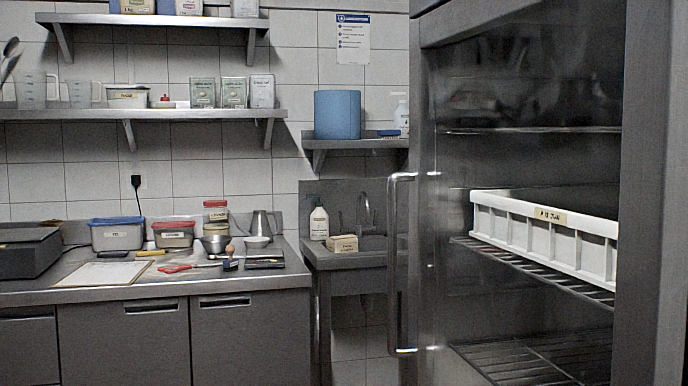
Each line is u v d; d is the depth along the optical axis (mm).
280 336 1804
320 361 2156
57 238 1983
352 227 2468
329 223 2487
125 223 2112
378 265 2129
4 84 2165
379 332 2621
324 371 2150
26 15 2158
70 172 2251
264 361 1801
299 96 2427
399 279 2182
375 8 2445
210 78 2200
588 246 847
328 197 2474
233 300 1782
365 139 2339
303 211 2455
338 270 2123
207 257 1988
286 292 1794
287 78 2408
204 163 2366
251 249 1994
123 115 2031
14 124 2187
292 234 2481
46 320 1639
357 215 2464
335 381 2597
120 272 1790
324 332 2134
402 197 2552
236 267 1834
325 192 2469
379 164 2539
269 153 2423
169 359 1732
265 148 2380
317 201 2465
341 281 2130
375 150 2528
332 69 2447
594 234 832
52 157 2230
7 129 2183
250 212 2416
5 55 2065
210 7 2308
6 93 2169
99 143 2264
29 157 2211
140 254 2034
